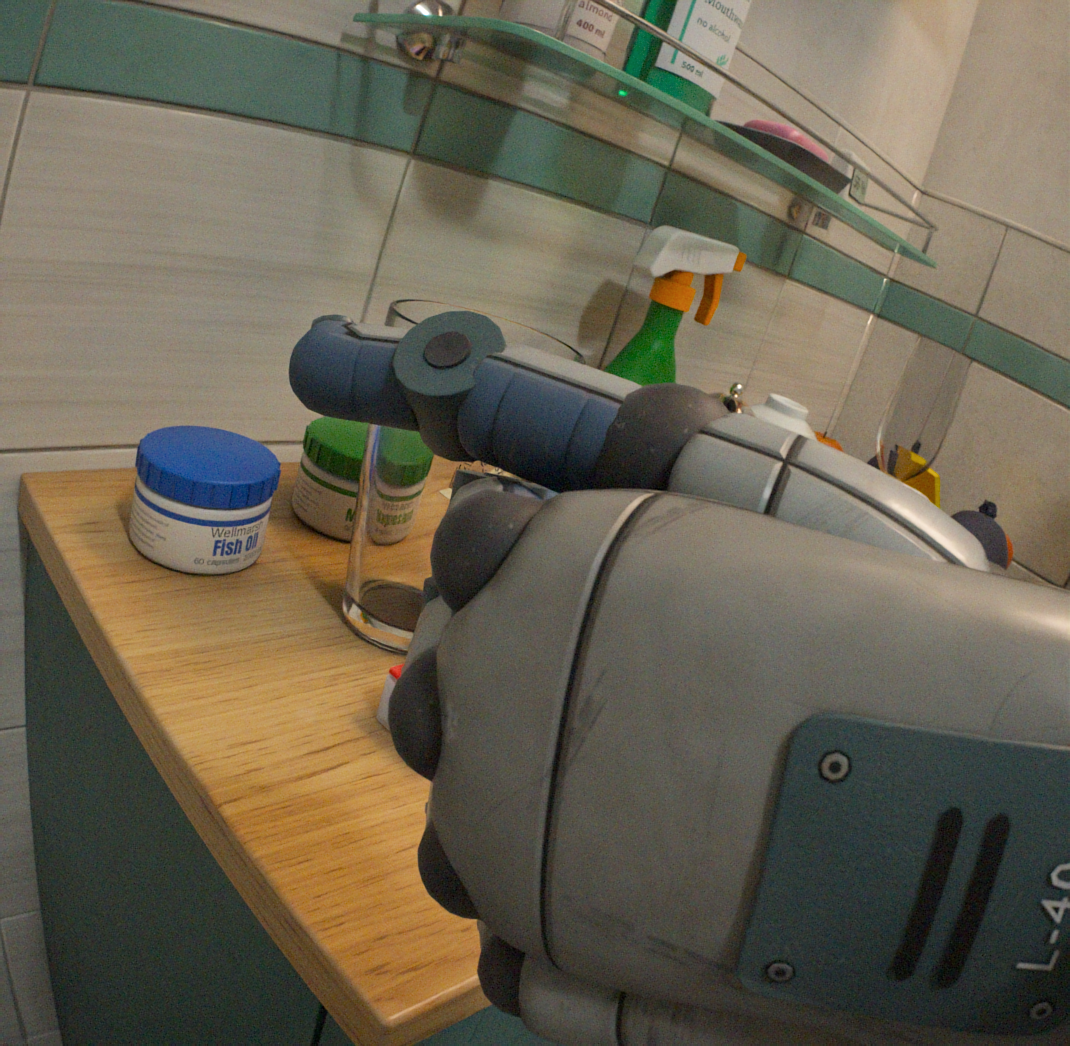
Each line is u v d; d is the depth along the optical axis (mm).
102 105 369
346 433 499
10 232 370
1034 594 84
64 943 552
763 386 960
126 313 444
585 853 91
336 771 321
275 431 559
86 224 399
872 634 82
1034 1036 76
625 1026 101
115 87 368
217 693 338
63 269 403
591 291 696
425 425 130
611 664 89
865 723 79
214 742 311
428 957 254
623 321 742
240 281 485
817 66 754
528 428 119
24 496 435
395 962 248
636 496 99
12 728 515
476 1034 328
